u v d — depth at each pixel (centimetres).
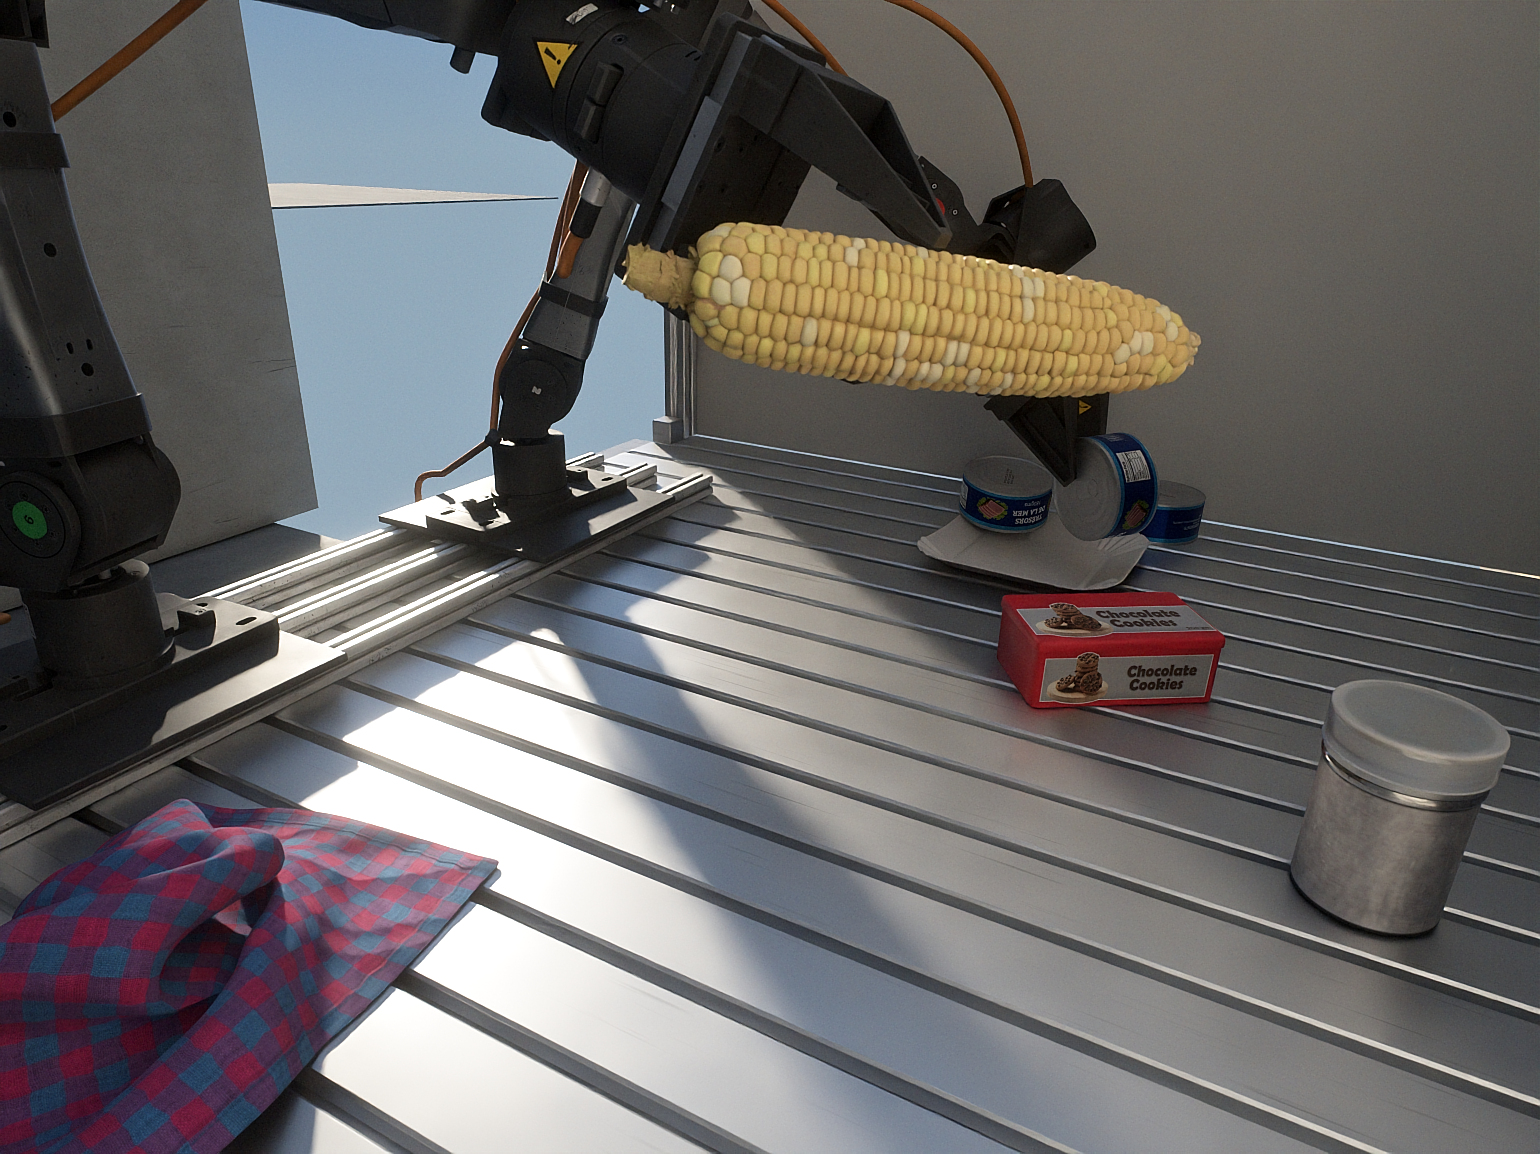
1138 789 57.7
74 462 52.6
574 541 84.5
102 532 54.1
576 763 59.2
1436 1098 39.0
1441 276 85.9
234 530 315.2
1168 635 65.3
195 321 290.7
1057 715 65.2
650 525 96.3
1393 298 88.1
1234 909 48.6
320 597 74.4
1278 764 60.5
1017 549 92.7
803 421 119.8
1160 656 65.3
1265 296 92.6
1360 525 95.1
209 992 40.1
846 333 32.2
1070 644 64.2
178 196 279.4
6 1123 35.8
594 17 39.1
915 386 34.3
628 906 47.7
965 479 94.9
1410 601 83.9
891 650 73.2
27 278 50.0
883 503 104.2
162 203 276.0
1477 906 49.3
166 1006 38.3
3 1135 35.4
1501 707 67.6
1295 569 89.9
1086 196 97.1
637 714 64.0
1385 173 85.4
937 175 81.5
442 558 82.7
